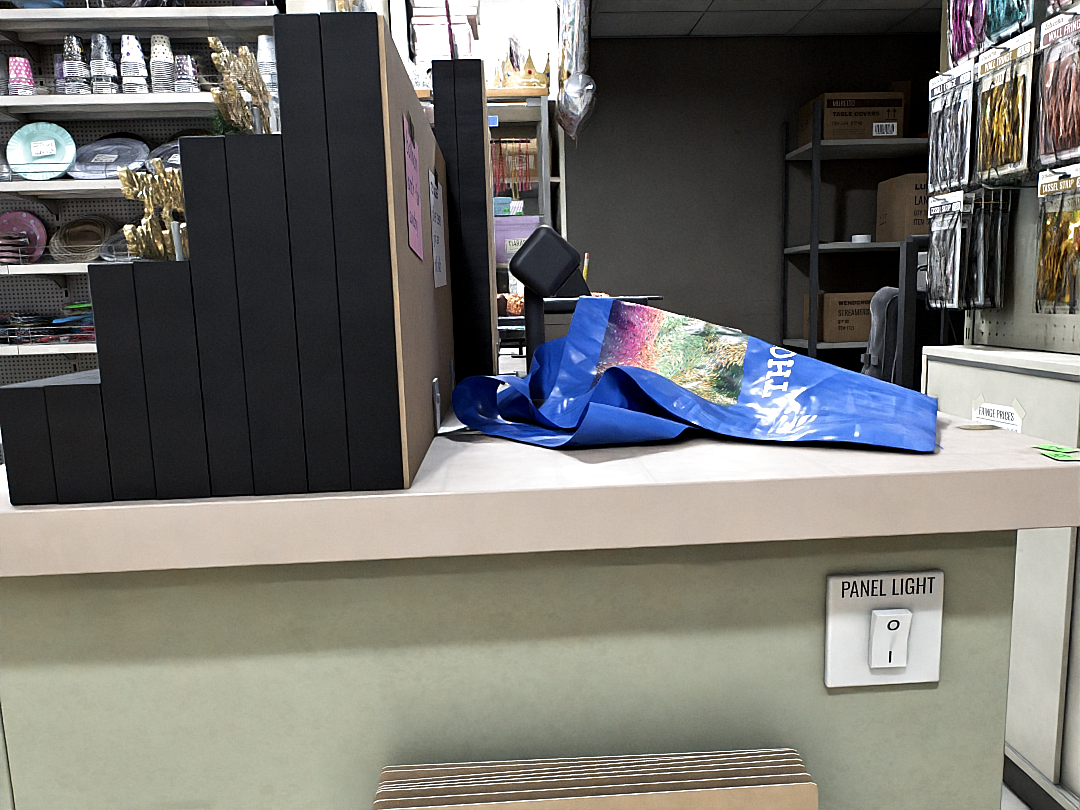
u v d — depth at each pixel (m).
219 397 0.395
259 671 0.459
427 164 0.582
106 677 0.454
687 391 0.552
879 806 0.495
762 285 4.820
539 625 0.465
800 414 0.536
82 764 0.461
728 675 0.476
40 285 3.063
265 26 2.756
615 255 4.743
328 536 0.399
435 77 0.777
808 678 0.479
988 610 0.480
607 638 0.468
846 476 0.410
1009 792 1.520
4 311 3.069
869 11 4.258
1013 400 1.437
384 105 0.380
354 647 0.460
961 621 0.480
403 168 0.433
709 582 0.467
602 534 0.407
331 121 0.379
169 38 2.850
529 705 0.472
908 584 0.468
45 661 0.451
